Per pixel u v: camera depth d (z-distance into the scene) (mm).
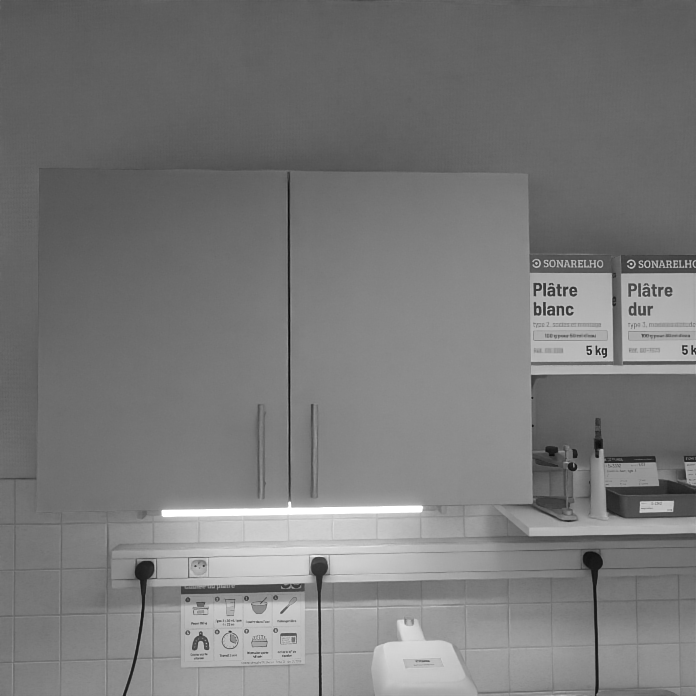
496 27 1335
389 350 964
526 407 972
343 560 1232
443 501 962
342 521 1283
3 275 1270
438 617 1288
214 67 1303
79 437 937
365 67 1319
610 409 1326
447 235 973
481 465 966
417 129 1321
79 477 935
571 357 1123
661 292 1137
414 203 972
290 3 1314
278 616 1269
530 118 1334
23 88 1282
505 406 971
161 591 1261
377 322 964
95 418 939
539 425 1317
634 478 1265
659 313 1136
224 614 1264
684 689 1310
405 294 967
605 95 1344
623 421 1326
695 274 1138
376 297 965
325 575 1229
